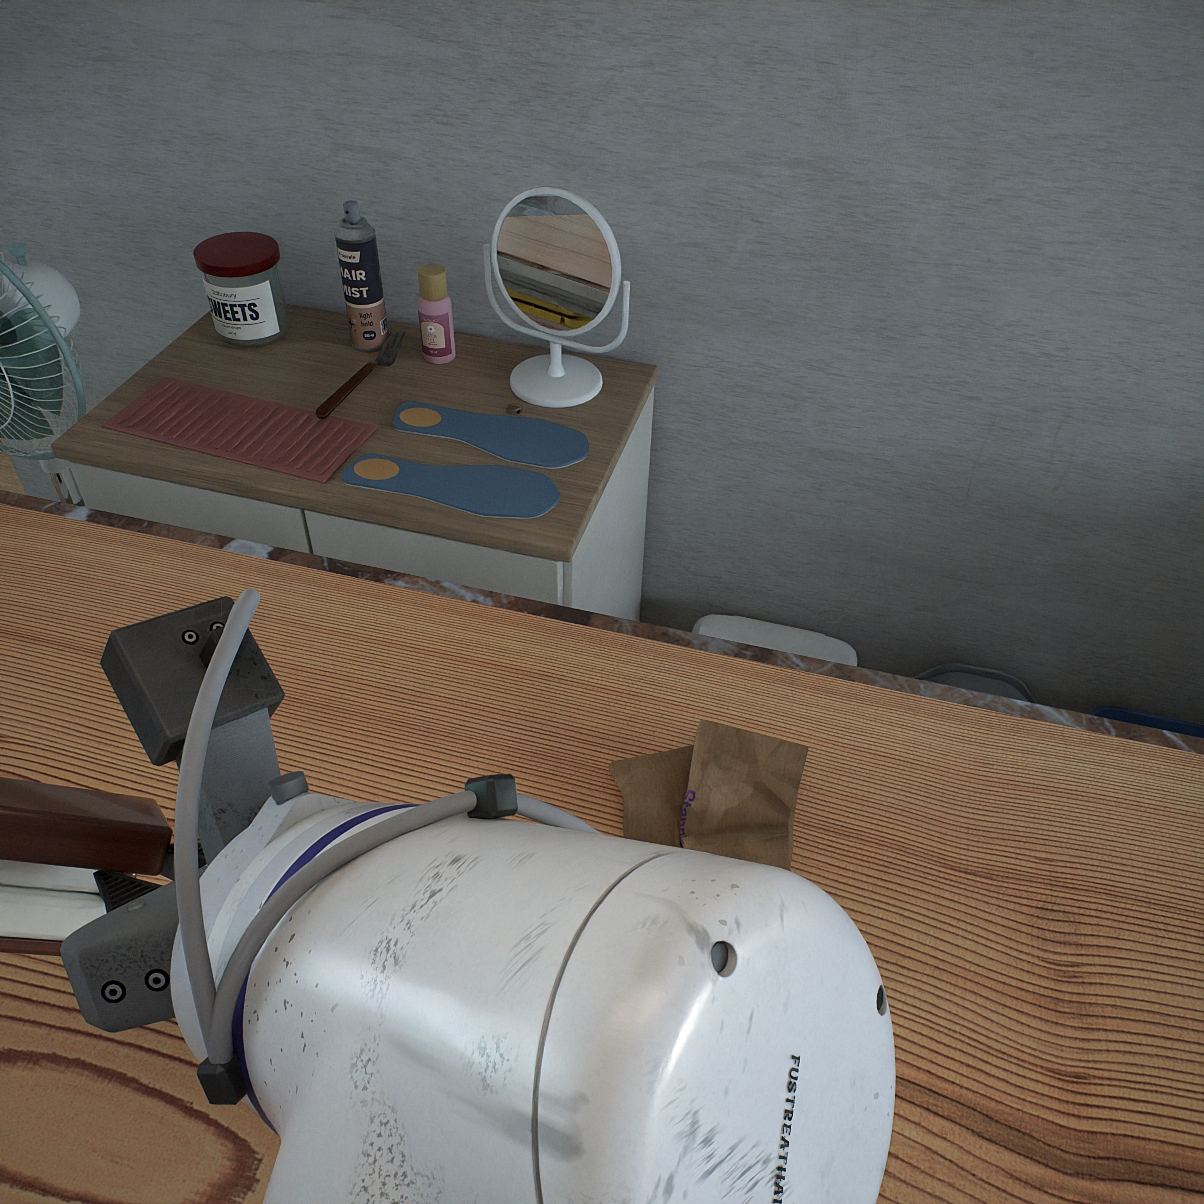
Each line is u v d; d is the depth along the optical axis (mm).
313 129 1296
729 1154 193
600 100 1179
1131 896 760
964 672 1526
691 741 855
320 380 1317
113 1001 348
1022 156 1100
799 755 791
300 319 1430
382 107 1253
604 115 1189
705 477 1482
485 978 209
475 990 208
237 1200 599
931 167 1131
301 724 857
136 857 440
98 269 1532
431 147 1270
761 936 202
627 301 1200
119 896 406
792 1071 207
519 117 1216
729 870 213
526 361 1343
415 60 1206
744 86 1128
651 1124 180
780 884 214
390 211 1341
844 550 1501
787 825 787
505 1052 195
